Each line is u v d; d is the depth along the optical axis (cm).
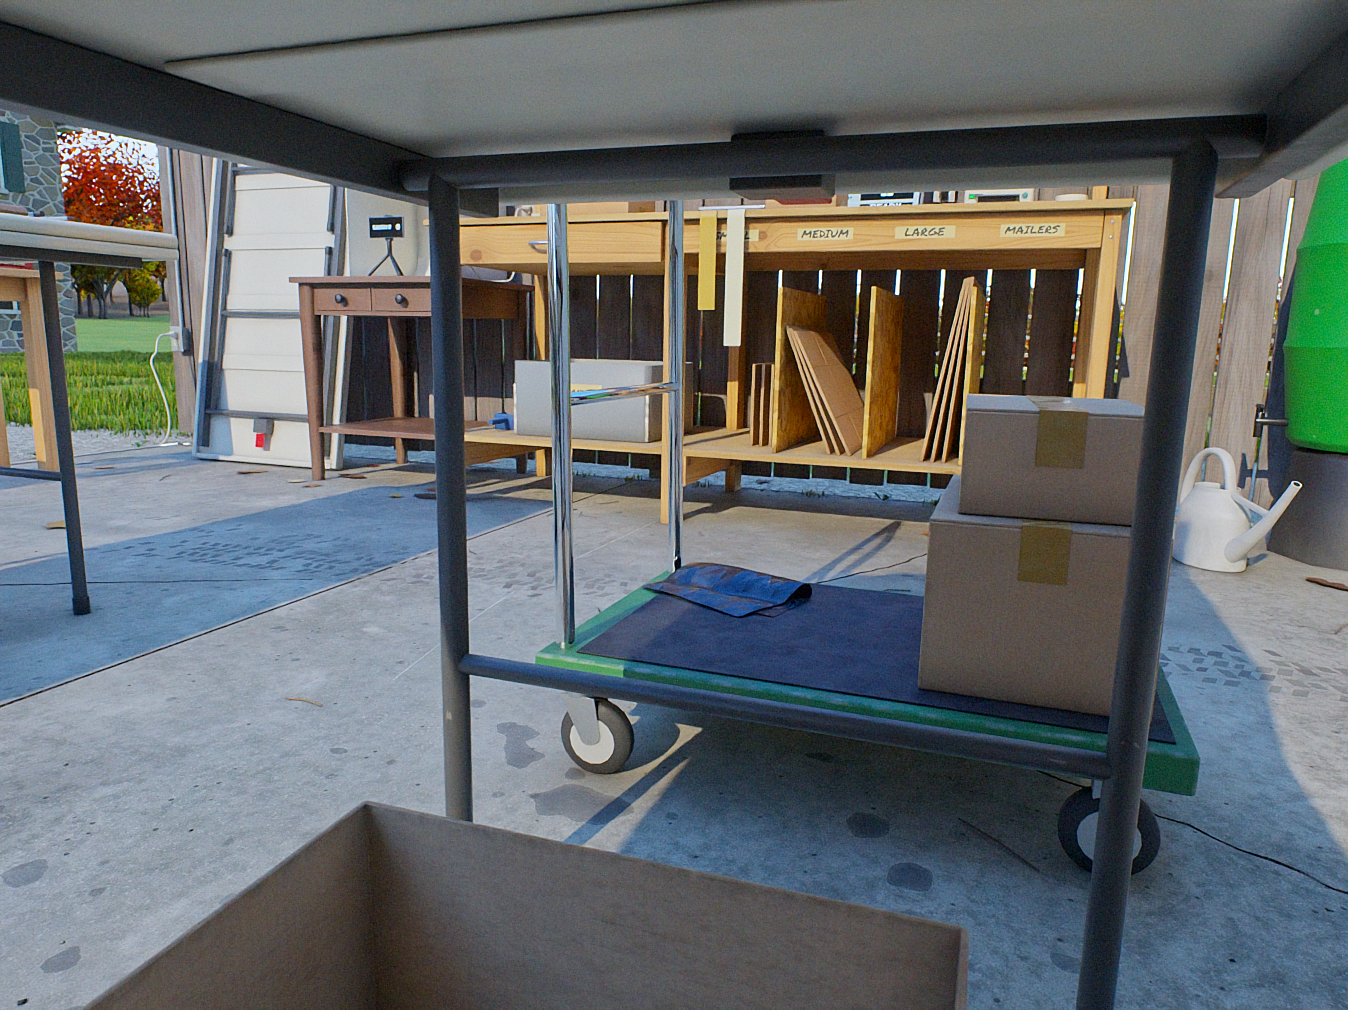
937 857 100.4
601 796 112.2
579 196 88.9
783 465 334.8
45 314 167.3
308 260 369.4
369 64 49.3
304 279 323.3
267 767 117.8
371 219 317.4
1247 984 81.2
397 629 173.2
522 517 280.3
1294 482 205.3
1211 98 54.8
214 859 97.2
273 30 45.8
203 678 147.1
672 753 124.1
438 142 72.4
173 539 242.3
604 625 125.3
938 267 300.4
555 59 47.7
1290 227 268.7
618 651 114.3
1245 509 228.2
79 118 49.1
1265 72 49.4
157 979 46.9
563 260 107.6
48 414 329.6
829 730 69.2
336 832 59.8
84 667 150.8
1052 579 96.6
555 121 64.4
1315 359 233.5
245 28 45.5
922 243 236.2
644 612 130.5
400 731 129.2
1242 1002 79.0
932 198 301.8
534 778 116.4
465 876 60.9
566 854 58.0
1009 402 109.7
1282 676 157.6
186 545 235.9
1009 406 102.9
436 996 63.5
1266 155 54.2
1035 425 98.4
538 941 59.9
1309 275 235.4
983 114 59.9
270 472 357.4
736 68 50.8
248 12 43.2
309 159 64.8
